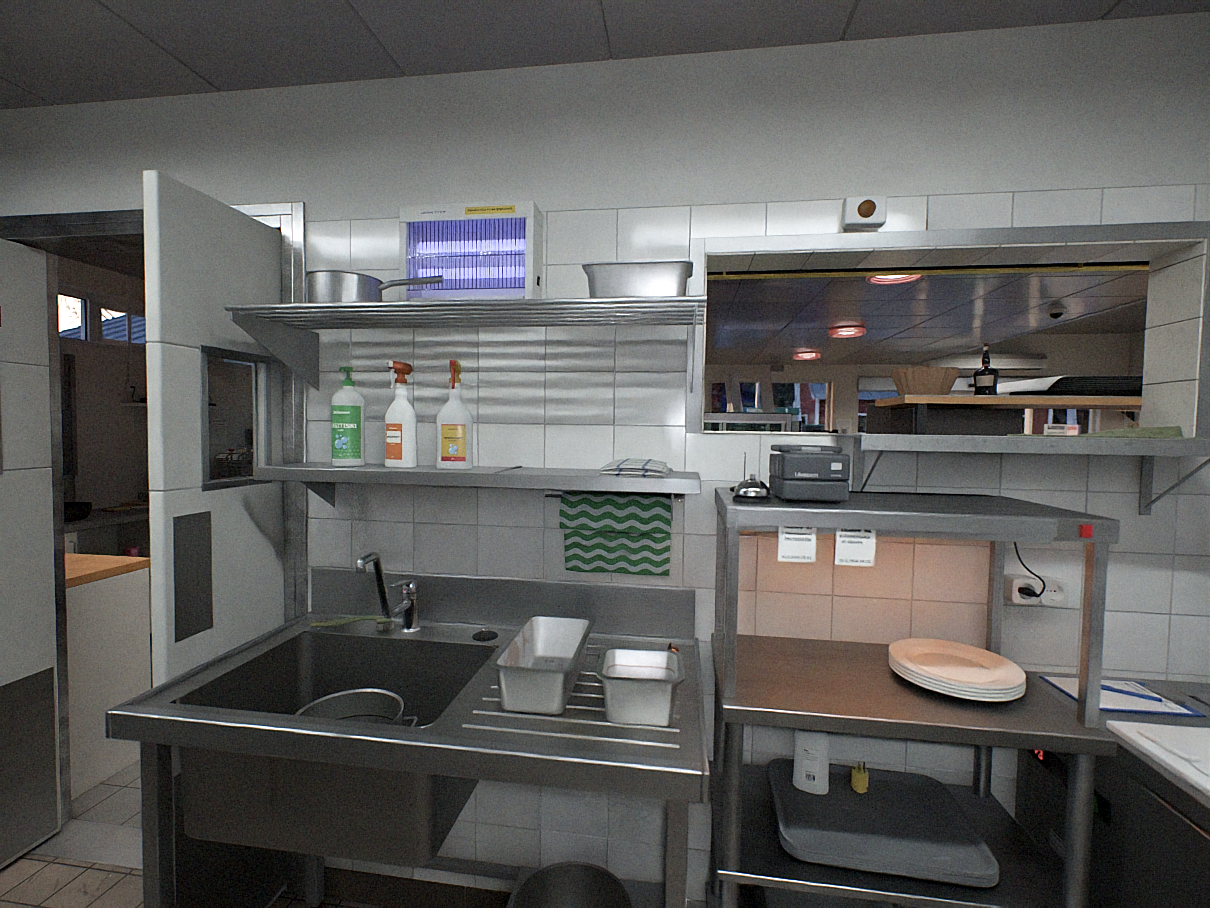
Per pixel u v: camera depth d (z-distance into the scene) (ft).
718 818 4.295
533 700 3.683
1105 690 4.172
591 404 5.120
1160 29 4.350
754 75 4.800
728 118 4.845
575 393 5.138
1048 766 4.171
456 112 5.196
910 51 4.615
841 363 26.993
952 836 4.016
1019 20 4.420
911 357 24.492
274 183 5.492
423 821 3.602
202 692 4.068
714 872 4.940
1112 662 4.577
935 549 4.740
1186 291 4.498
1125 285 12.334
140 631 7.975
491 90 5.139
